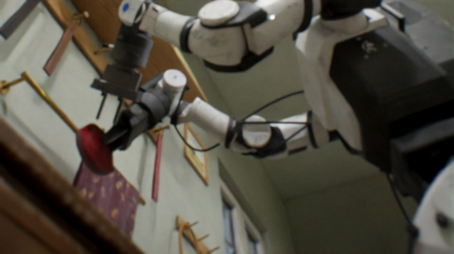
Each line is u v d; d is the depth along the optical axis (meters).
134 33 0.776
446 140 0.528
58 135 0.946
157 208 1.271
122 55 0.761
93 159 0.703
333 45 0.695
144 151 1.350
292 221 3.466
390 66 0.622
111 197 0.920
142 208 1.181
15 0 1.002
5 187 0.324
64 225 0.389
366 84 0.610
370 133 0.606
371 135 0.607
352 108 0.623
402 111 0.567
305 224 3.391
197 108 0.916
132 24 0.748
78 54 1.192
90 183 0.853
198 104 0.924
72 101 1.060
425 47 0.647
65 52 1.127
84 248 0.403
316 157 3.346
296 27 0.646
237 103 2.991
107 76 0.759
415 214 3.064
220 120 0.897
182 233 1.360
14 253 0.306
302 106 3.014
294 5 0.634
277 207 3.279
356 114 0.614
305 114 0.911
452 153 0.580
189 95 1.515
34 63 0.971
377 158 0.631
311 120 0.876
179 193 1.486
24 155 0.351
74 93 1.085
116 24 1.334
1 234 0.302
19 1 1.017
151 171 1.338
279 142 0.843
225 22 0.595
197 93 1.510
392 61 0.629
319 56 0.692
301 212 3.498
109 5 1.293
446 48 0.632
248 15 0.596
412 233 0.415
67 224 0.394
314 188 3.585
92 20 1.324
